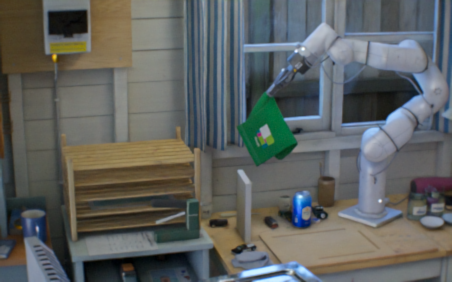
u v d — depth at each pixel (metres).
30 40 2.520
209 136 2.748
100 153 2.521
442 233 2.651
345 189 3.040
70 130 2.694
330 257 2.449
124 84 2.657
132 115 2.739
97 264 2.555
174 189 2.477
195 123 2.721
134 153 2.514
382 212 2.788
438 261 2.544
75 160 2.437
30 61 2.538
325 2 2.806
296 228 2.713
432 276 2.554
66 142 2.701
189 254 2.600
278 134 2.590
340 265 2.412
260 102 2.606
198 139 2.717
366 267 2.440
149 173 2.474
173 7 2.678
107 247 2.344
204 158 2.803
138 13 2.652
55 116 2.667
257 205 2.957
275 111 2.597
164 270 2.547
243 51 2.653
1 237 2.461
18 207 2.655
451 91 2.886
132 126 2.750
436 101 2.602
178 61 2.733
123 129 2.697
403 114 2.658
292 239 2.595
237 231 2.689
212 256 2.692
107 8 2.560
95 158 2.459
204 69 2.611
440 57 2.908
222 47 2.610
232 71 2.705
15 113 2.583
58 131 2.672
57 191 2.738
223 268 2.553
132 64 2.693
